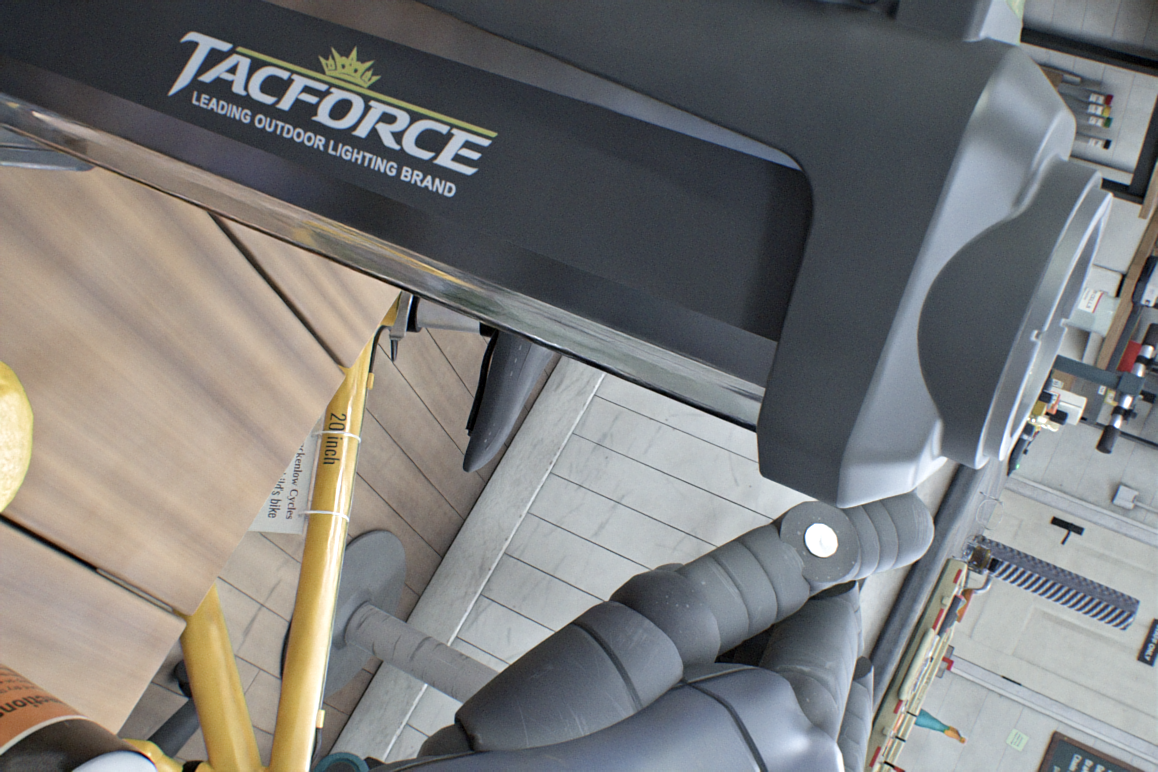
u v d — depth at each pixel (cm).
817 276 14.3
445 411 236.6
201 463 59.7
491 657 249.5
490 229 16.5
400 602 250.1
